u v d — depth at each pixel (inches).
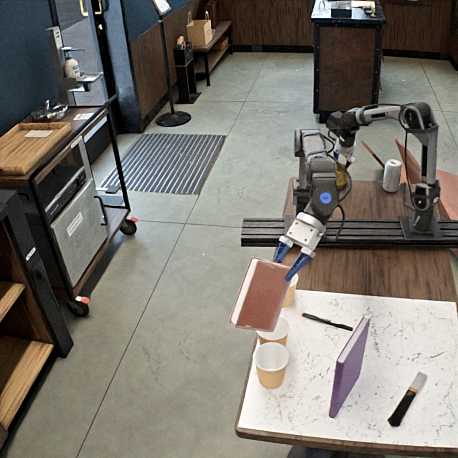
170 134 167.62
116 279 107.76
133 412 79.48
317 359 49.89
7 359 84.02
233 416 77.74
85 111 101.64
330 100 159.82
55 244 86.09
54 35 103.13
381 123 164.18
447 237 61.94
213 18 219.07
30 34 101.50
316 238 42.44
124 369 87.15
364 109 62.74
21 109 102.24
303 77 207.02
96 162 154.99
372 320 53.58
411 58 225.40
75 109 103.31
